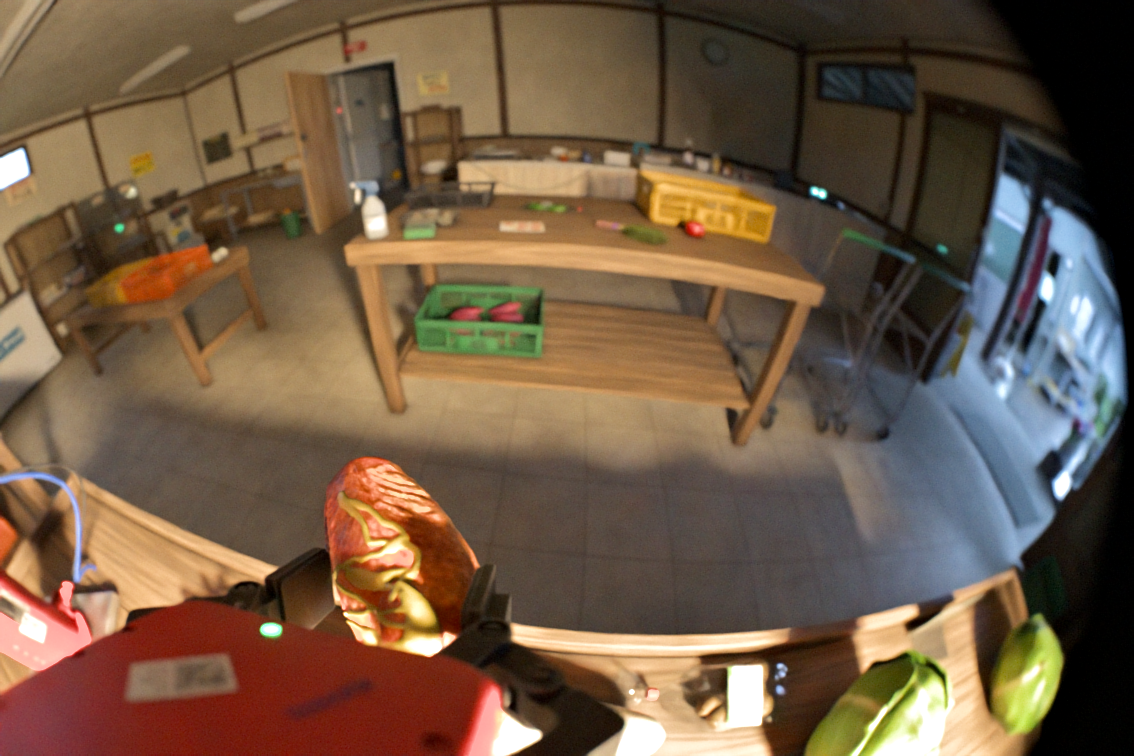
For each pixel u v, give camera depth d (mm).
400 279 2825
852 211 1812
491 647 90
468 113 3684
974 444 857
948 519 694
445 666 73
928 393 1286
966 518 628
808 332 1919
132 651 58
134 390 2113
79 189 2862
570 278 2609
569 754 55
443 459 1469
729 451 1316
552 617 971
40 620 239
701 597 919
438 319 1846
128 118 3136
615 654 304
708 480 1234
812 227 1873
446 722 54
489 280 2664
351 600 150
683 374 1390
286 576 130
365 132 4970
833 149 2021
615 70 2909
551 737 61
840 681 195
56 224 2701
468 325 1520
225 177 4778
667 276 986
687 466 1299
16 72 876
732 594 897
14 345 2183
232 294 3115
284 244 4149
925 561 646
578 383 1409
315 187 3933
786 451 1256
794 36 1654
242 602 106
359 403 1767
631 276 2601
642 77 2864
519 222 1220
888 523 849
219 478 1480
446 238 1134
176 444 1667
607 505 1231
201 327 2676
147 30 1575
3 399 2107
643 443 1415
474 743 50
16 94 1135
